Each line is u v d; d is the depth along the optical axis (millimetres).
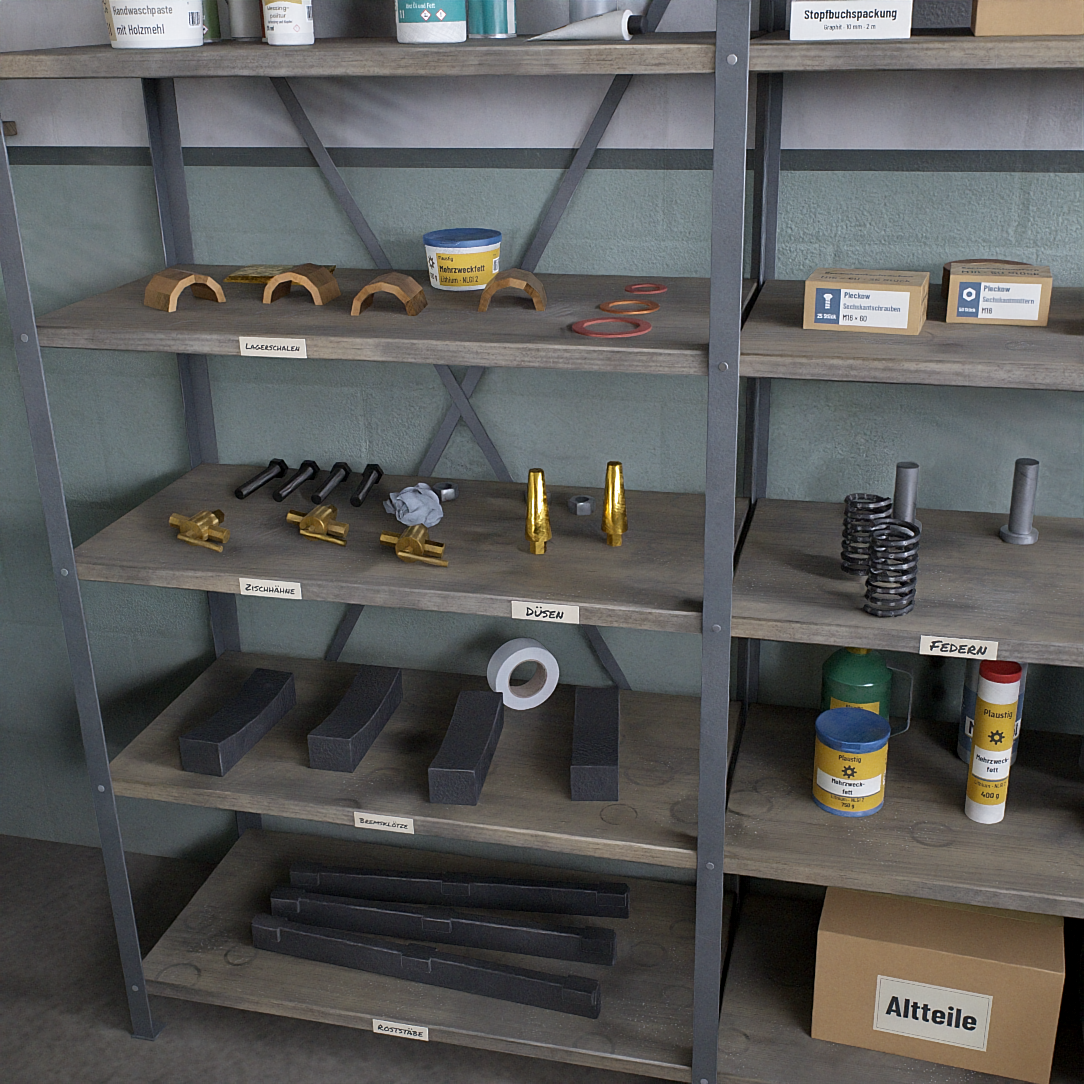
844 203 1951
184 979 2215
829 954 1994
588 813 1957
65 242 2279
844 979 2002
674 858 1876
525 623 2336
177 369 2317
